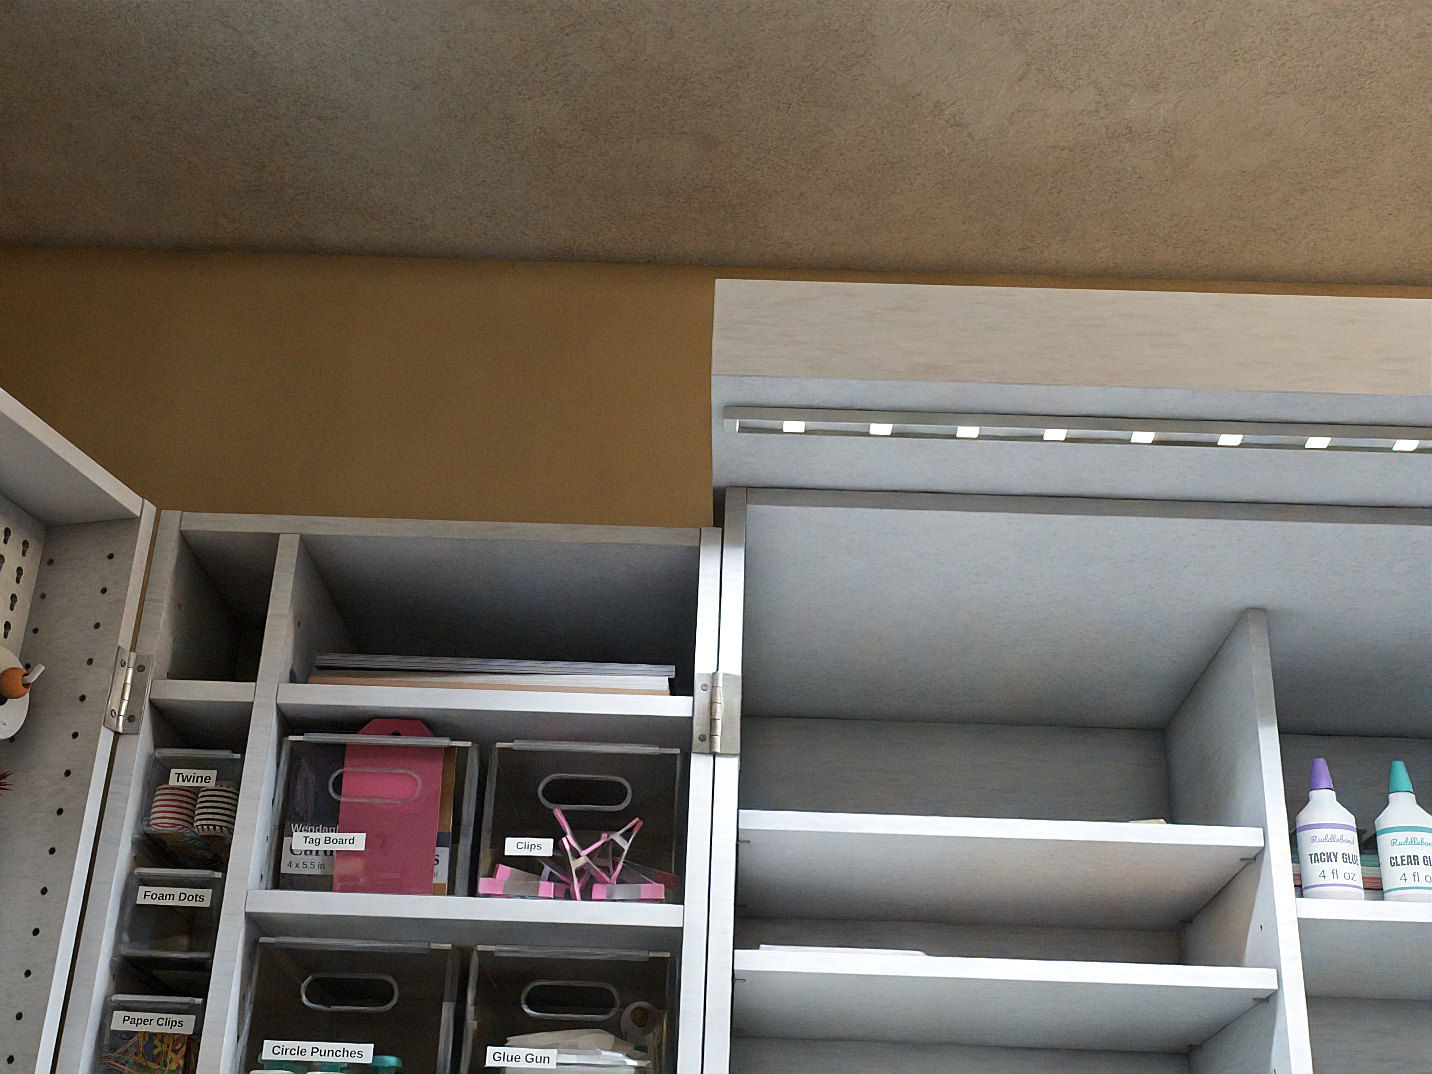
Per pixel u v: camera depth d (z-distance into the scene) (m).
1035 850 1.668
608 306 2.317
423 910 1.410
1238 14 1.883
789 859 1.728
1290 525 1.556
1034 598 1.719
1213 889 1.772
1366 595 1.684
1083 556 1.629
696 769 1.457
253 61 2.008
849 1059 1.887
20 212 2.291
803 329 1.413
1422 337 1.408
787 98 2.033
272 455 2.225
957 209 2.212
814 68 1.985
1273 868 1.613
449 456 2.224
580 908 1.410
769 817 1.643
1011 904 1.856
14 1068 1.342
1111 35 1.919
